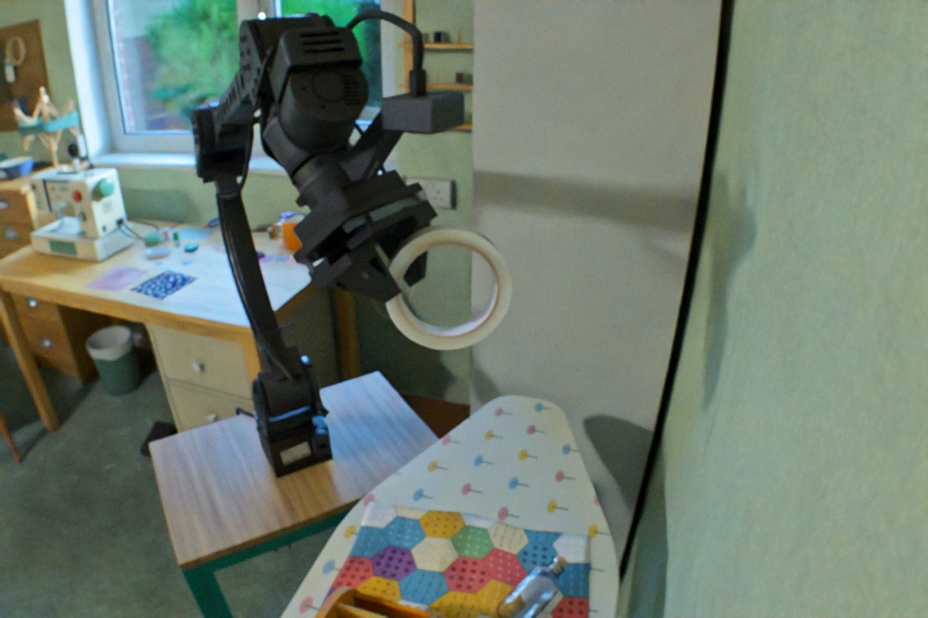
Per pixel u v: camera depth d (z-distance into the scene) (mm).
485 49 860
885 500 194
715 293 718
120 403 2319
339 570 654
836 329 282
